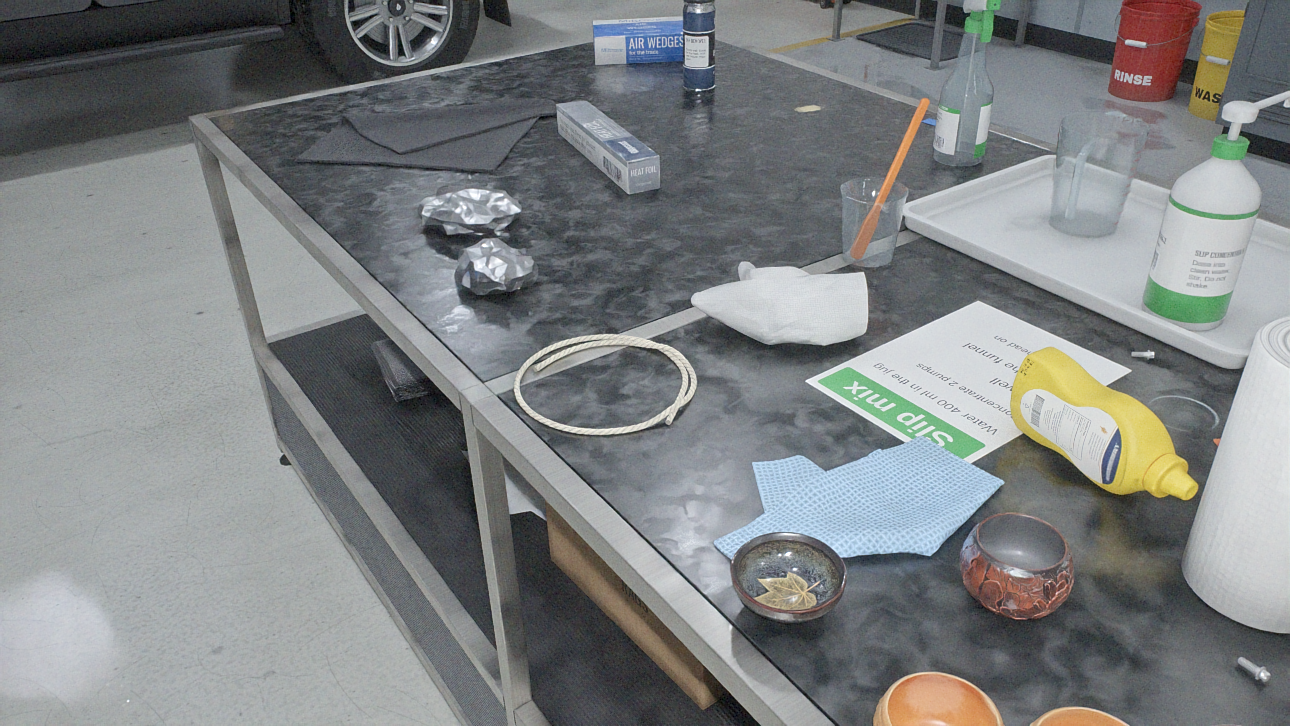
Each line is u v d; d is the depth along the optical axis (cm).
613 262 142.9
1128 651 82.4
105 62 393.5
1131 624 84.8
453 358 122.4
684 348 123.1
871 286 135.1
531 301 133.9
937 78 478.5
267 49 547.9
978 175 165.8
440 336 126.9
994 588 83.0
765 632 84.9
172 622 200.5
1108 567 90.4
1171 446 93.7
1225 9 439.2
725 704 140.9
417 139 183.8
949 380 115.7
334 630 197.5
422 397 206.3
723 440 107.3
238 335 293.5
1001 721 70.5
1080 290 127.2
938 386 114.8
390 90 211.3
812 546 88.4
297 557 215.0
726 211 156.5
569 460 105.1
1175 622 84.9
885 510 95.5
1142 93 440.5
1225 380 114.5
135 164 409.1
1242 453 79.6
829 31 552.6
